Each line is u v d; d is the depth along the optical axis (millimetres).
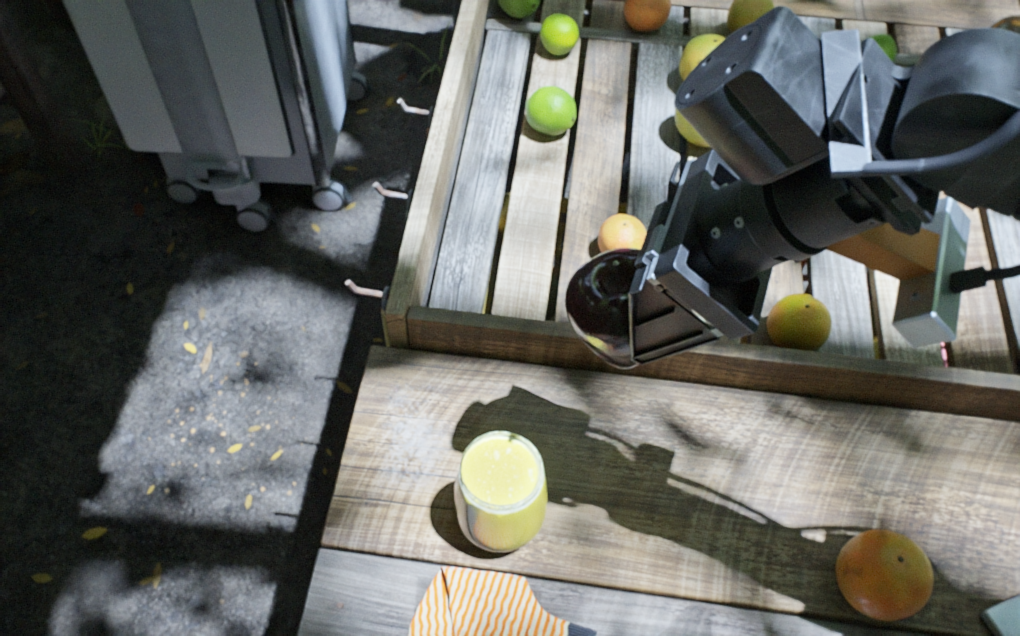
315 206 2127
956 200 441
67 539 1669
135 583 1621
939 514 807
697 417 865
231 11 1552
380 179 2173
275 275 2012
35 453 1771
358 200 2136
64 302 1978
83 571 1635
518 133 1440
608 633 751
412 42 2460
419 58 2418
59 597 1608
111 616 1588
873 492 819
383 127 2274
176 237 2079
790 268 999
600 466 838
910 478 827
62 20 2523
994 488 820
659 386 885
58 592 1613
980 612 757
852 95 437
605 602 765
